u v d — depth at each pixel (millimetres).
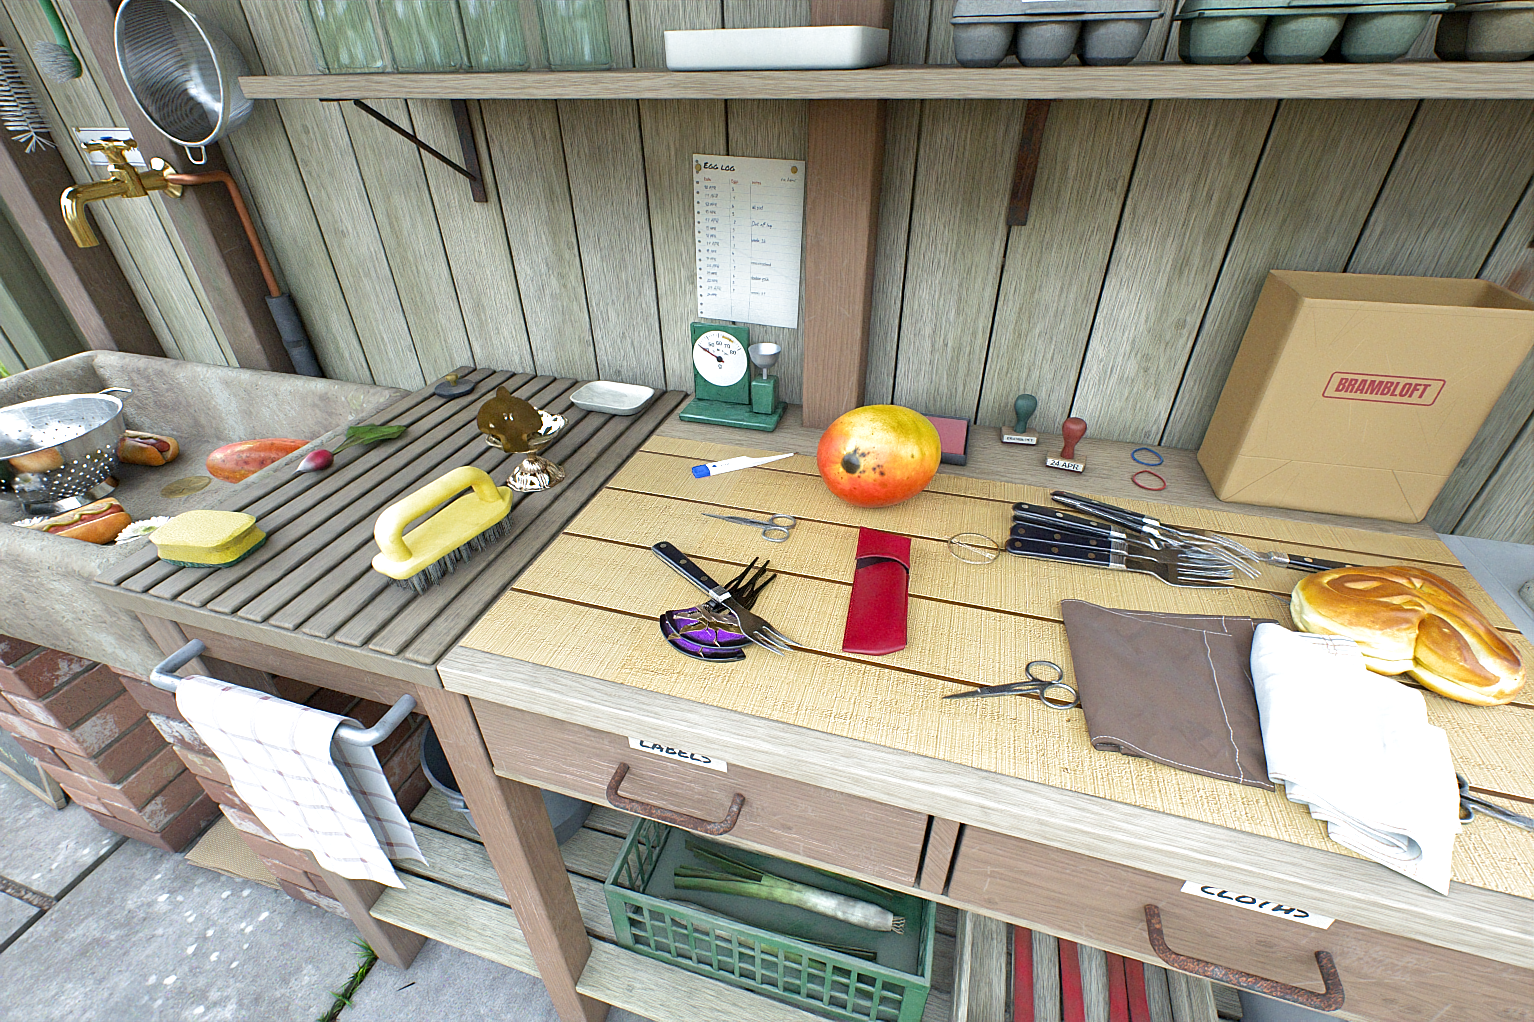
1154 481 822
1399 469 715
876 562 692
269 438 1104
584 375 1109
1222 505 777
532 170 948
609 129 888
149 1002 1156
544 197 965
